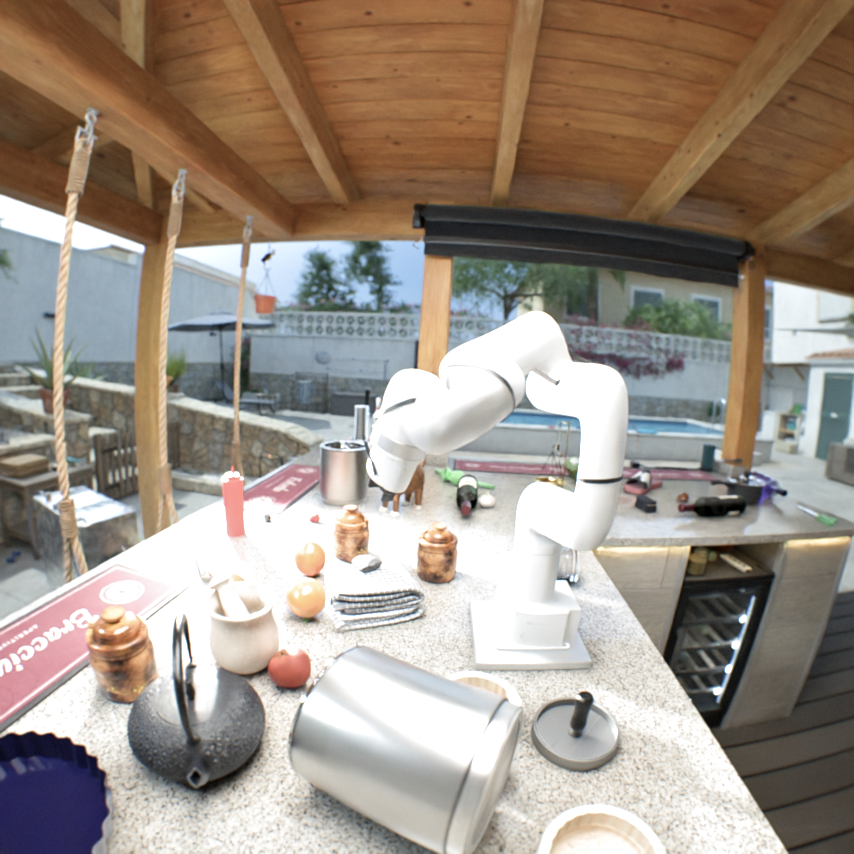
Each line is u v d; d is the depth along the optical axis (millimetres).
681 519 1298
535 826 310
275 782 346
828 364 7008
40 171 1193
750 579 1154
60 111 1138
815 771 887
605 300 14757
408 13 995
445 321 1990
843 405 6530
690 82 1101
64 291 778
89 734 335
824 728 1063
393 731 303
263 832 280
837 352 6672
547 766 393
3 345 5313
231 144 1659
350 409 10674
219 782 329
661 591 1184
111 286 7918
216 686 402
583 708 424
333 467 1319
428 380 511
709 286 14376
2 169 1019
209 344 12367
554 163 1745
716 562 1283
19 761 259
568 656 596
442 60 1193
